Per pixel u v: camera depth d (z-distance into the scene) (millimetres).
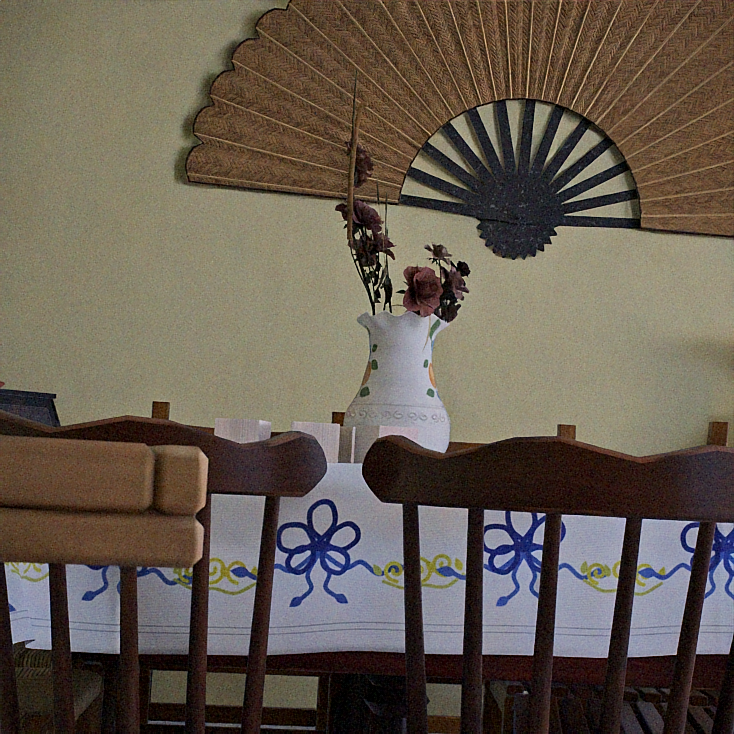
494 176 3703
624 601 1084
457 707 3606
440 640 1387
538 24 3712
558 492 1068
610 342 3658
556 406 3654
